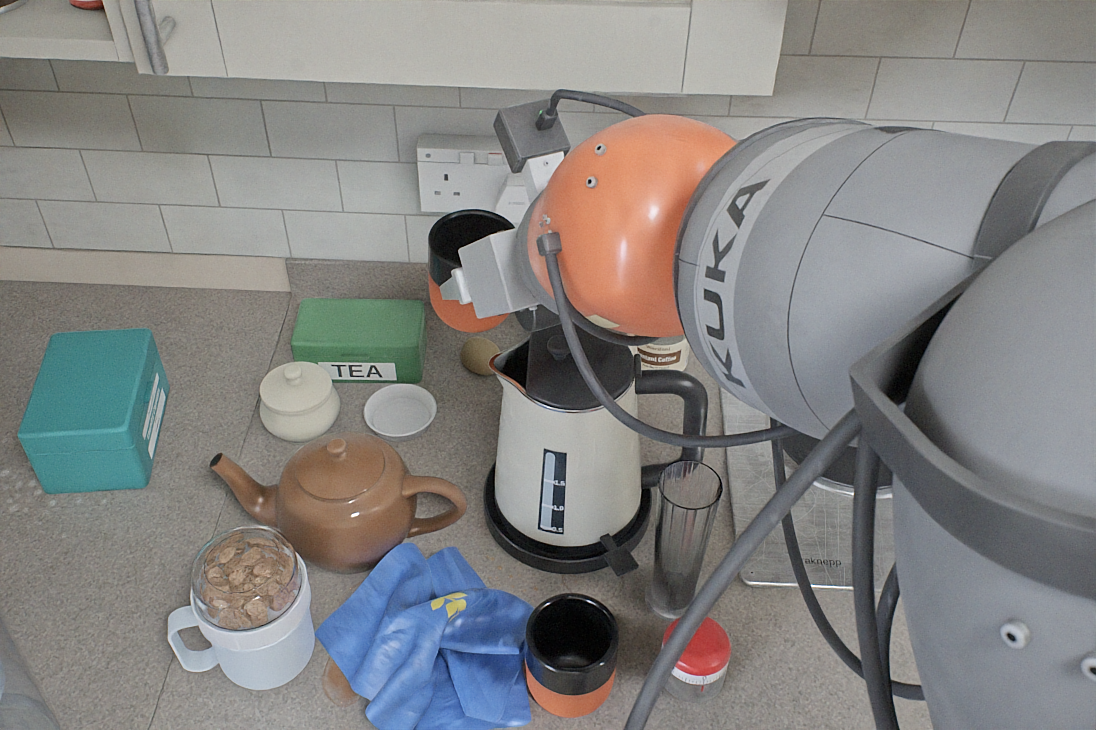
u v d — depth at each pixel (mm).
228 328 1376
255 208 1332
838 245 404
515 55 832
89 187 1323
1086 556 233
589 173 587
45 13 893
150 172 1303
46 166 1304
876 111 1204
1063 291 256
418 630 962
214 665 1013
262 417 1210
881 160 417
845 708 1010
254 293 1426
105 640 1053
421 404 1277
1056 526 233
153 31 786
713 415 1276
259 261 1400
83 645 1049
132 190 1323
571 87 849
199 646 1049
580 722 996
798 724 998
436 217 1329
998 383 258
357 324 1287
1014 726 277
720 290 451
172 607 1080
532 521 1088
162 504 1173
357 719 996
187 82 1217
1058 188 380
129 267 1418
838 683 1028
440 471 1209
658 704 1010
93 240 1379
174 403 1281
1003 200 381
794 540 605
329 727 991
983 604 265
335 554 1044
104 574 1108
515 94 1207
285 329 1376
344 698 1010
